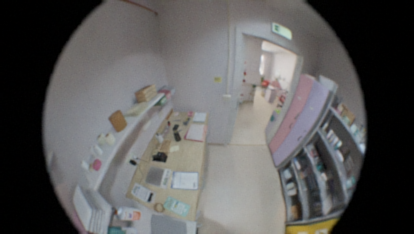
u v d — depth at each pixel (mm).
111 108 417
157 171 726
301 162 915
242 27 577
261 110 3176
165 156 846
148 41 569
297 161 958
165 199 563
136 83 629
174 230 367
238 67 960
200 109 1487
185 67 1041
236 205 1102
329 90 278
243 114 2967
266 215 837
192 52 895
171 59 961
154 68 836
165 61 978
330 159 378
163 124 1199
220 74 1072
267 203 1002
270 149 1747
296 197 794
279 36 497
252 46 2103
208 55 912
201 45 824
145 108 561
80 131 177
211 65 1001
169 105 1371
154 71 852
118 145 327
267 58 4183
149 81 810
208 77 1119
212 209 1092
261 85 5279
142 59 605
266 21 407
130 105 609
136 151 703
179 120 1329
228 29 630
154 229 340
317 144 726
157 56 818
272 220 723
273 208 893
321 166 444
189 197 591
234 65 953
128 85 541
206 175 1562
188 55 925
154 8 309
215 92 1260
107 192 290
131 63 494
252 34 611
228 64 955
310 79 548
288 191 945
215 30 666
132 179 579
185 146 979
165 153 908
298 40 384
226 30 648
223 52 863
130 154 615
